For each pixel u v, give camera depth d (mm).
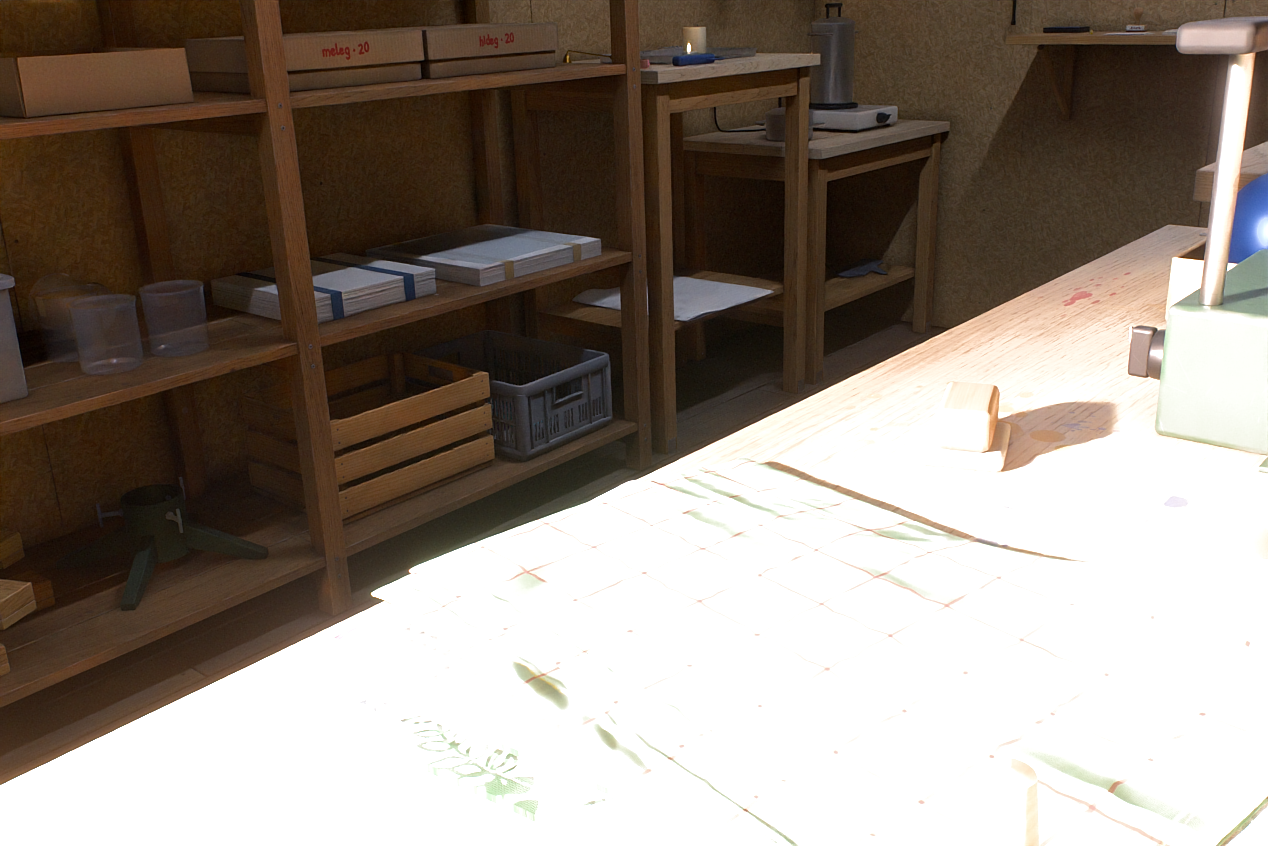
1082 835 285
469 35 2307
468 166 2915
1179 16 3223
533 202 3012
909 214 3891
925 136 3658
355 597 2287
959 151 3723
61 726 1905
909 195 3872
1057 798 298
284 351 2033
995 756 315
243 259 2497
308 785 328
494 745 335
